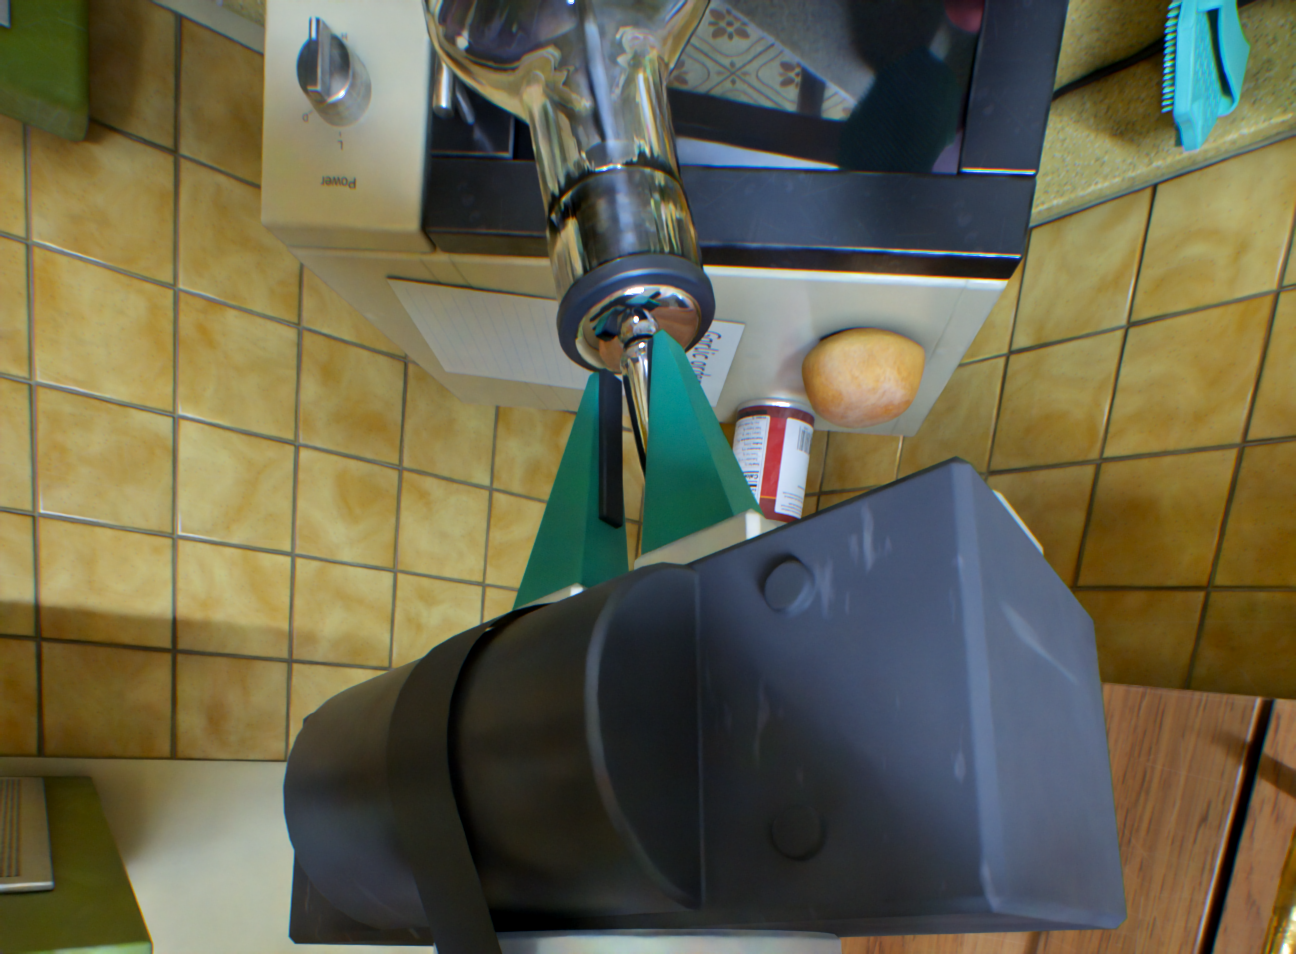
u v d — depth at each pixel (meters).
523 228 0.515
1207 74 0.578
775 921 0.095
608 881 0.098
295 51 0.519
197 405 0.797
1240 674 0.654
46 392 0.729
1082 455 0.747
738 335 0.623
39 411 0.729
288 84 0.522
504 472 0.988
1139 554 0.711
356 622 0.925
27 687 0.766
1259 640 0.643
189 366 0.786
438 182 0.518
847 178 0.483
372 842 0.120
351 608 0.919
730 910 0.098
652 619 0.100
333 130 0.523
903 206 0.481
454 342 0.708
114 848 0.583
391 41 0.509
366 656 0.940
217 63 0.750
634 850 0.093
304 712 0.914
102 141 0.716
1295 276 0.621
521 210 0.513
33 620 0.758
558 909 0.111
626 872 0.095
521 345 0.697
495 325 0.659
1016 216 0.473
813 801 0.092
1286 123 0.610
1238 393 0.651
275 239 0.804
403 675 0.123
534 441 1.002
